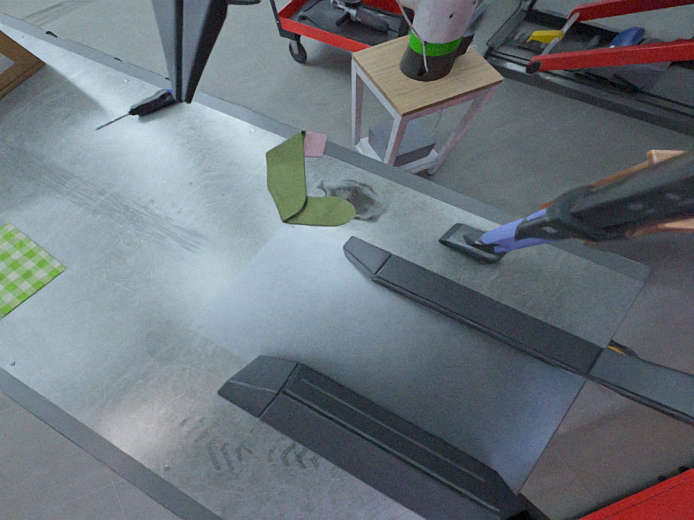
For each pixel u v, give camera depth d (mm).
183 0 210
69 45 485
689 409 173
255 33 1431
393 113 652
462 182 1156
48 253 382
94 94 451
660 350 956
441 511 209
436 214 368
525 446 295
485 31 1355
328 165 395
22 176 417
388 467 218
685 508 745
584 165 1147
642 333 972
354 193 382
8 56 434
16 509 934
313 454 304
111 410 326
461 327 329
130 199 398
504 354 319
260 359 310
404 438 255
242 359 333
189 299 355
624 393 204
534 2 1281
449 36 525
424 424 305
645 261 1035
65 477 951
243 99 1326
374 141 988
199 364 334
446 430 303
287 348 333
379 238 363
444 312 267
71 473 953
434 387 314
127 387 332
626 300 328
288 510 292
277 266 360
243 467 304
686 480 808
